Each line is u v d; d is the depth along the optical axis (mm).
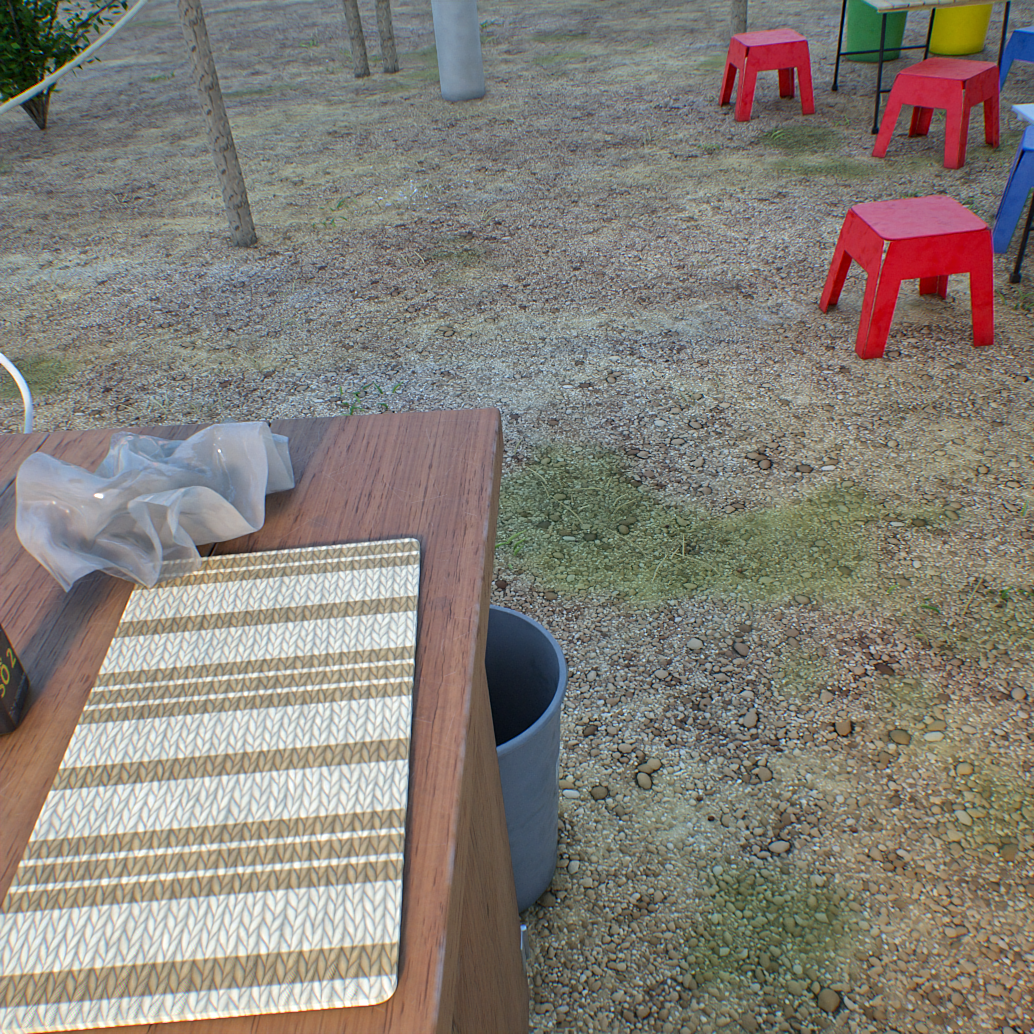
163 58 6345
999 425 2109
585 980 1205
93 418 2484
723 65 4914
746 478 2031
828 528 1876
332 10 7320
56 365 2755
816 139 3820
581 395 2368
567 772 1462
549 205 3473
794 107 4203
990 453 2028
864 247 2371
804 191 3367
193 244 3461
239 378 2595
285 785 462
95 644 562
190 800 459
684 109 4326
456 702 502
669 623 1702
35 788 480
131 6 8391
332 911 407
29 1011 383
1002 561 1757
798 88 4445
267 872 424
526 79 5032
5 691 505
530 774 1132
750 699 1547
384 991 377
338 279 3088
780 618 1688
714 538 1881
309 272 3156
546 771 1164
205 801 458
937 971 1176
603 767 1464
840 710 1513
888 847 1316
